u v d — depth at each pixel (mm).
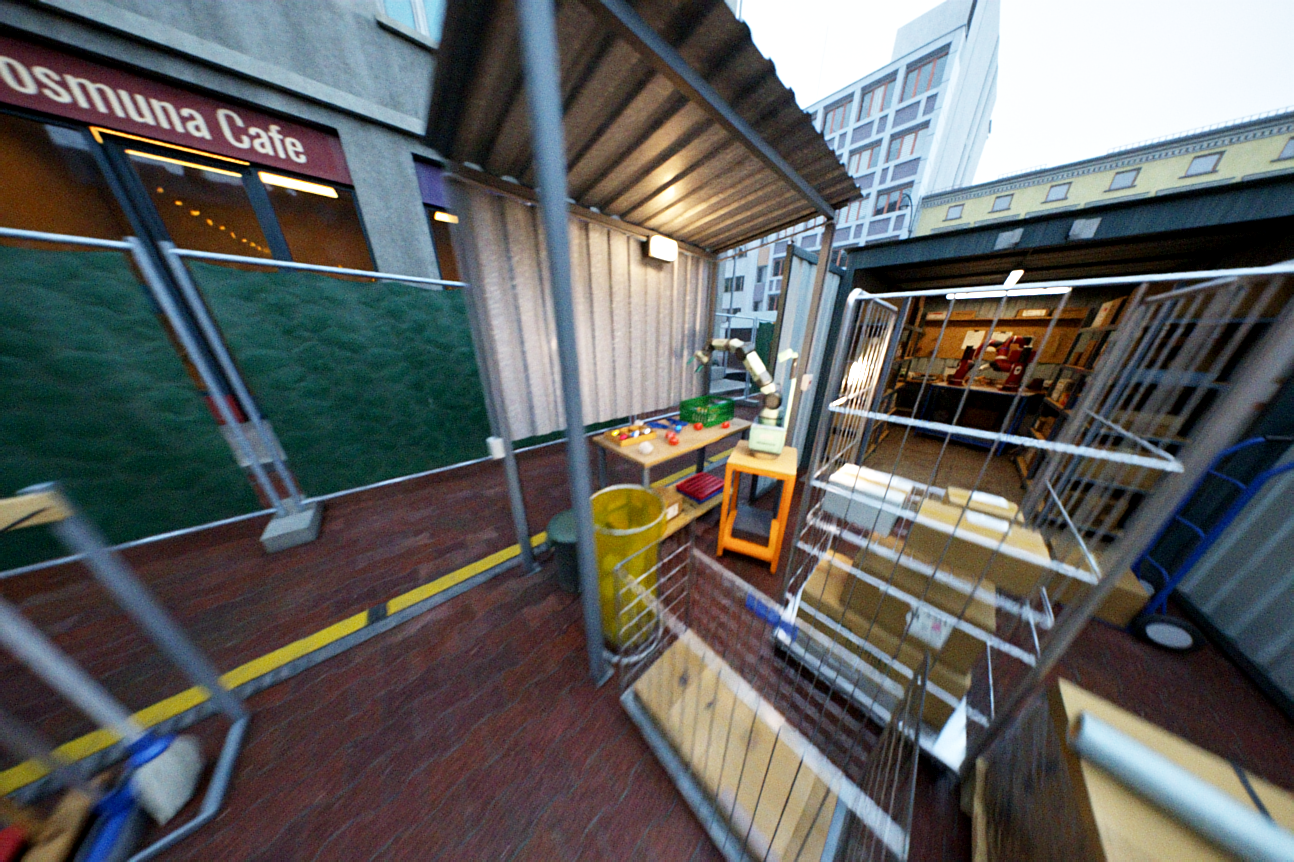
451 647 1462
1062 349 4275
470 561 2014
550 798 995
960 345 5011
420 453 2718
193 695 1212
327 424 2257
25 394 1490
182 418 1810
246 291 1859
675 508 2211
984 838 847
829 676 1242
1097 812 578
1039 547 849
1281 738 1192
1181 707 1287
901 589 1060
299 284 1992
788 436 2278
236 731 1119
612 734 1158
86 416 1609
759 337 6495
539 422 1728
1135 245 2405
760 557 1954
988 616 932
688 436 2055
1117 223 1774
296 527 2119
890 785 1041
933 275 3645
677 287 2204
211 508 1980
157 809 912
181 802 950
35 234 1413
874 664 1167
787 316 2269
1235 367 1961
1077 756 659
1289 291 1657
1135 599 1577
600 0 641
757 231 2090
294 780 1021
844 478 1161
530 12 563
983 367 4549
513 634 1533
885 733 840
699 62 868
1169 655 1504
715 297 2480
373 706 1226
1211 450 537
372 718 1188
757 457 1880
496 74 876
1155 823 567
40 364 1489
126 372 1647
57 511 790
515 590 1794
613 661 1417
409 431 2610
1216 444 532
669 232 2004
